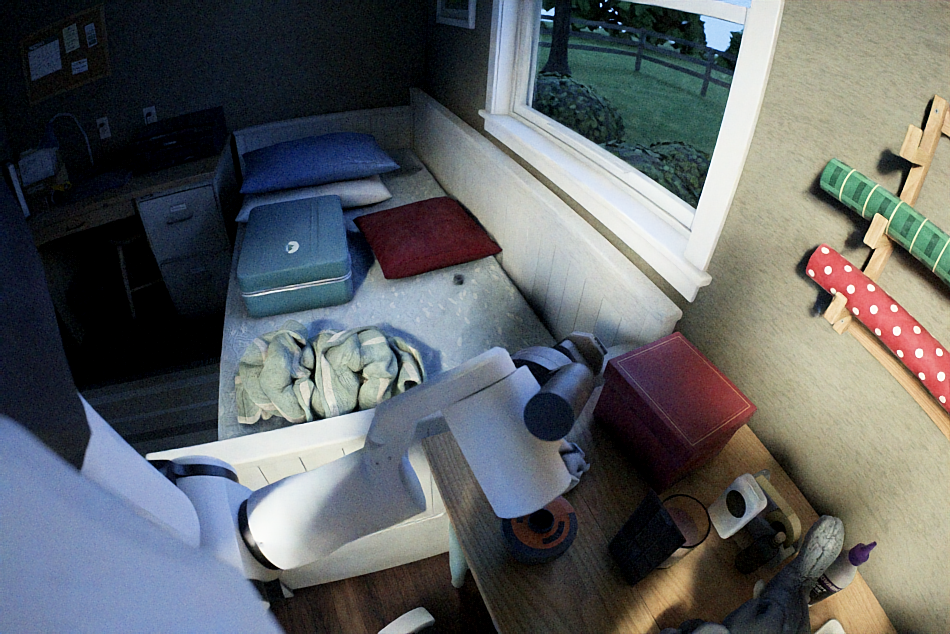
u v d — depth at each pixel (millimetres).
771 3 460
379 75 2085
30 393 89
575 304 1126
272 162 1539
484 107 1569
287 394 867
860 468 494
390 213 1491
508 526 488
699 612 464
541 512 504
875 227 362
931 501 361
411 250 1332
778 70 511
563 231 1096
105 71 1414
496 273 1441
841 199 412
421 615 933
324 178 1598
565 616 472
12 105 1191
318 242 1240
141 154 1487
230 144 1989
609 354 850
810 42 439
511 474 297
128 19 1323
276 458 632
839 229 494
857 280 414
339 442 663
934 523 349
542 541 473
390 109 2179
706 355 817
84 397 1458
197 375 1657
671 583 502
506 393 307
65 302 1592
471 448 308
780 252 608
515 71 1396
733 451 676
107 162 1704
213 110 1738
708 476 638
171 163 1552
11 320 89
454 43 1702
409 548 1088
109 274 1829
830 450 553
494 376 307
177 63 1597
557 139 1268
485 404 302
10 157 1322
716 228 716
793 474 630
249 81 1828
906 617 355
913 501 393
